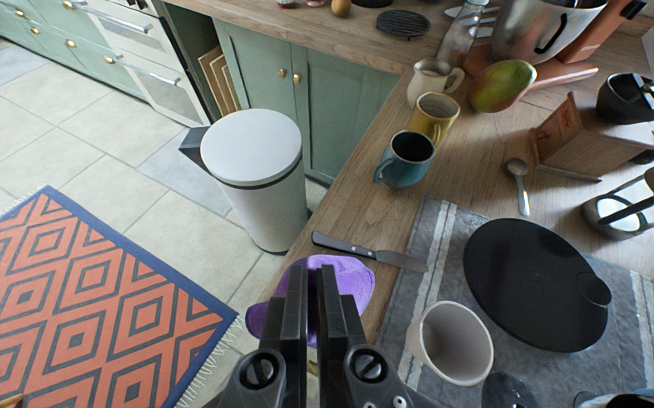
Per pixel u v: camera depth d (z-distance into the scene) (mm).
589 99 457
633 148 417
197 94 1365
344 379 56
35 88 1983
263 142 804
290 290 80
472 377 244
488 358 249
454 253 399
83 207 1440
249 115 873
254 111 888
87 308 1161
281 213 968
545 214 448
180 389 1016
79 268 1256
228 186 786
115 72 1666
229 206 1475
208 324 1142
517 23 530
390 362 58
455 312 285
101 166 1600
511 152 525
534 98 625
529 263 368
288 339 61
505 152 525
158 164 1622
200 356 1077
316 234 401
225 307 1182
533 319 328
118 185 1528
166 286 1223
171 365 1056
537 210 452
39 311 1149
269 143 803
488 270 361
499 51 596
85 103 1909
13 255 1279
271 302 86
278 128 842
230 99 1369
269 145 799
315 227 420
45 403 980
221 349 1097
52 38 1712
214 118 1530
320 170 1380
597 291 350
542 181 487
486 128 562
